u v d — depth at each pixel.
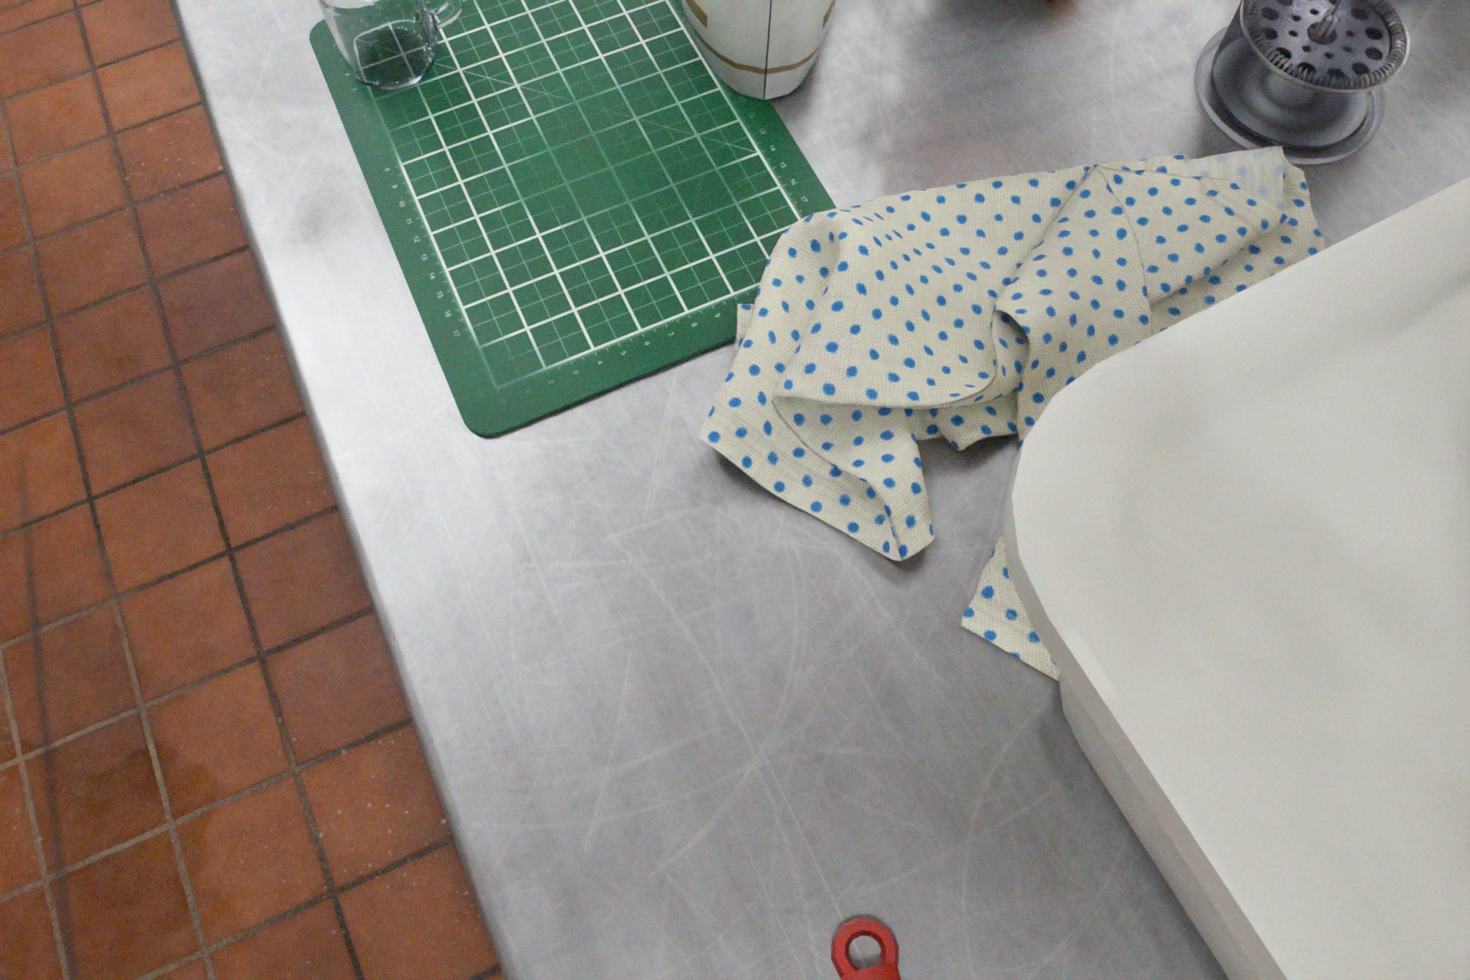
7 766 1.371
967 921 0.448
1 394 1.587
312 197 0.597
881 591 0.505
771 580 0.507
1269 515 0.326
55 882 1.315
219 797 1.356
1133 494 0.329
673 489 0.526
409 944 1.288
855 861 0.458
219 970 1.276
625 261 0.575
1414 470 0.332
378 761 1.374
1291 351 0.345
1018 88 0.625
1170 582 0.318
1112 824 0.463
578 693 0.487
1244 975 0.398
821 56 0.635
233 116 0.620
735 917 0.449
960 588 0.505
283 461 1.541
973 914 0.449
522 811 0.466
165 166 1.754
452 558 0.512
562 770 0.473
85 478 1.532
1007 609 0.499
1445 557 0.321
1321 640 0.311
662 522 0.519
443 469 0.531
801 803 0.467
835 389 0.510
